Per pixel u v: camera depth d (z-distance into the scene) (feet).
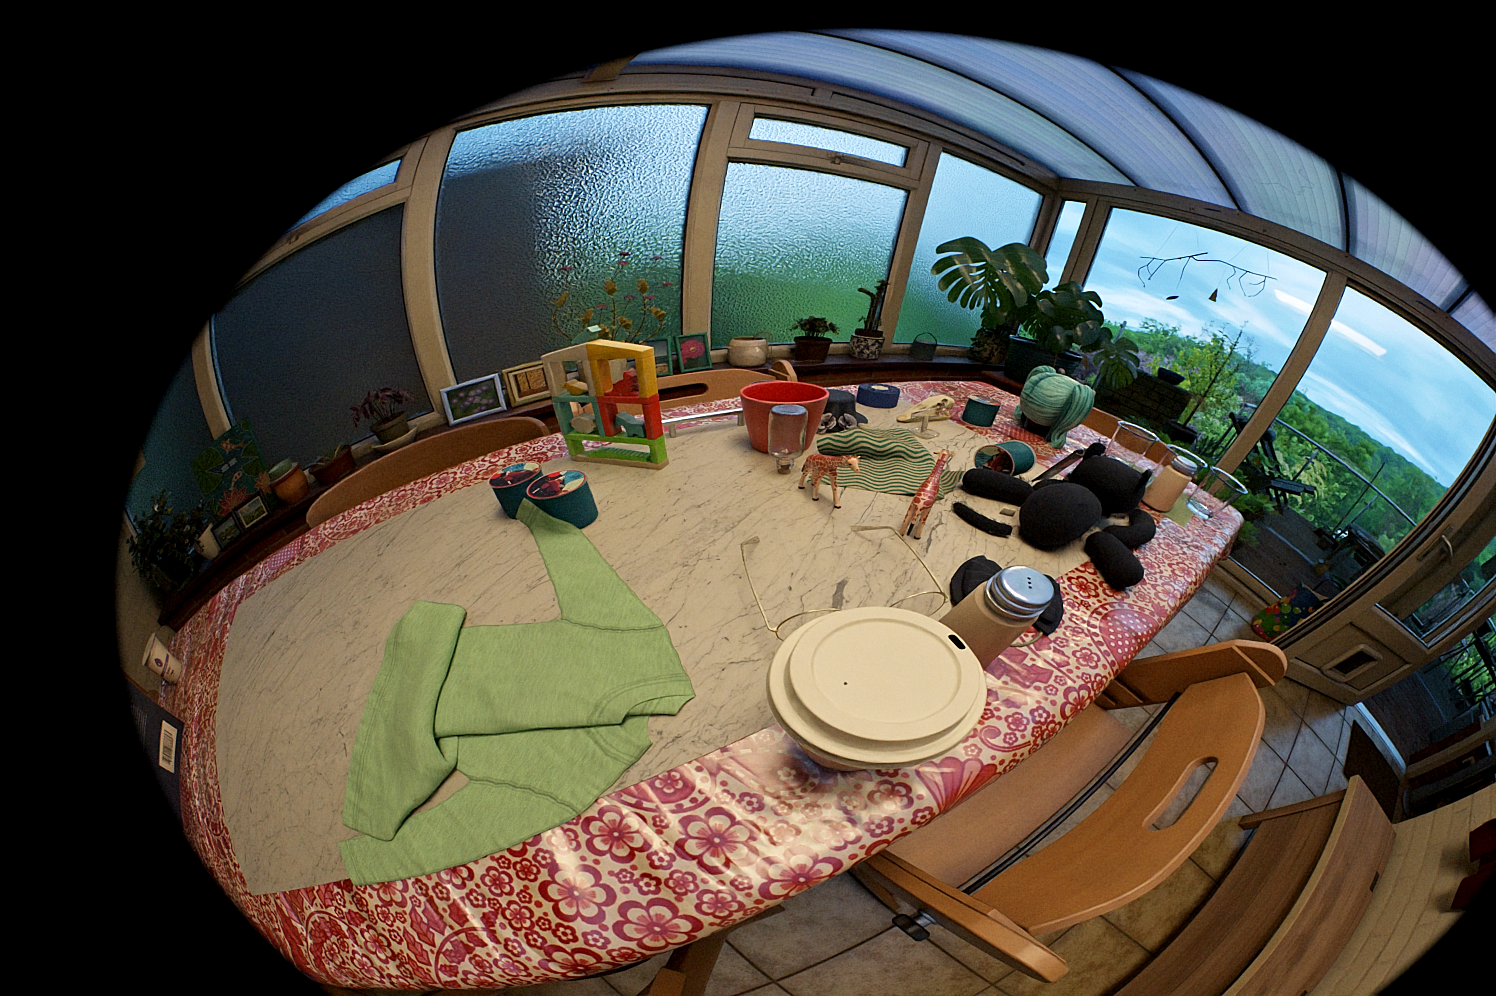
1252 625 4.826
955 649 0.588
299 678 0.607
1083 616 1.223
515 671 0.829
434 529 1.150
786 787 0.771
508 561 1.093
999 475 1.563
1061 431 2.146
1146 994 1.075
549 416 3.265
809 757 0.824
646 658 0.931
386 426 2.102
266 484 1.427
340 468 1.986
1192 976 1.008
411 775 0.543
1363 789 1.538
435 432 2.655
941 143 1.944
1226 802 0.702
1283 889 1.304
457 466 1.440
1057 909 0.600
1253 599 5.230
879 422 2.085
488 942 0.343
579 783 0.688
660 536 1.248
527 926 0.412
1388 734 3.447
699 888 0.568
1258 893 1.484
